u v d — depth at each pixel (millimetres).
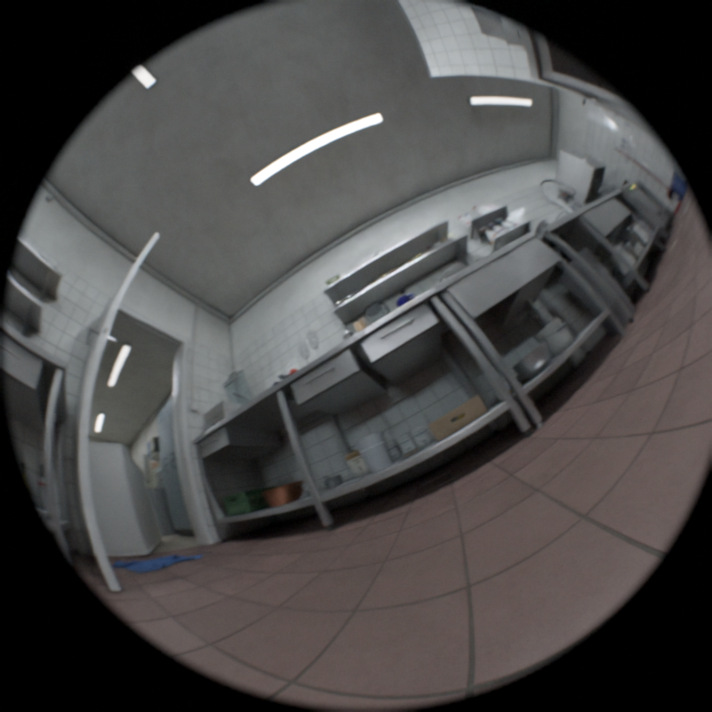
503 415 1315
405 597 188
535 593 74
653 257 859
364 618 153
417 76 953
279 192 1825
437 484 903
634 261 656
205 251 1925
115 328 1498
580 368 1022
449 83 1025
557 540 135
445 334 1697
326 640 102
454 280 1068
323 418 1792
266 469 1785
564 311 1359
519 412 757
